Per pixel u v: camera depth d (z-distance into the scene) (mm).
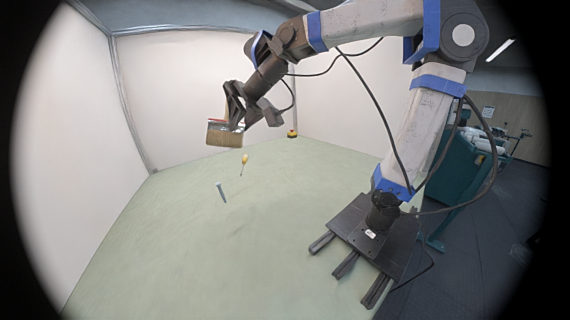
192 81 665
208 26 556
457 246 514
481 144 345
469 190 403
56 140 126
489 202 669
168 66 549
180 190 491
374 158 645
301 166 633
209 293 163
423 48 83
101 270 135
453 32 55
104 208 257
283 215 355
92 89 250
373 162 602
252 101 261
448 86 86
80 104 203
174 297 143
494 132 1005
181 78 620
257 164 693
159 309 117
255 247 264
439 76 89
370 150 682
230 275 201
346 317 120
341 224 275
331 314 129
